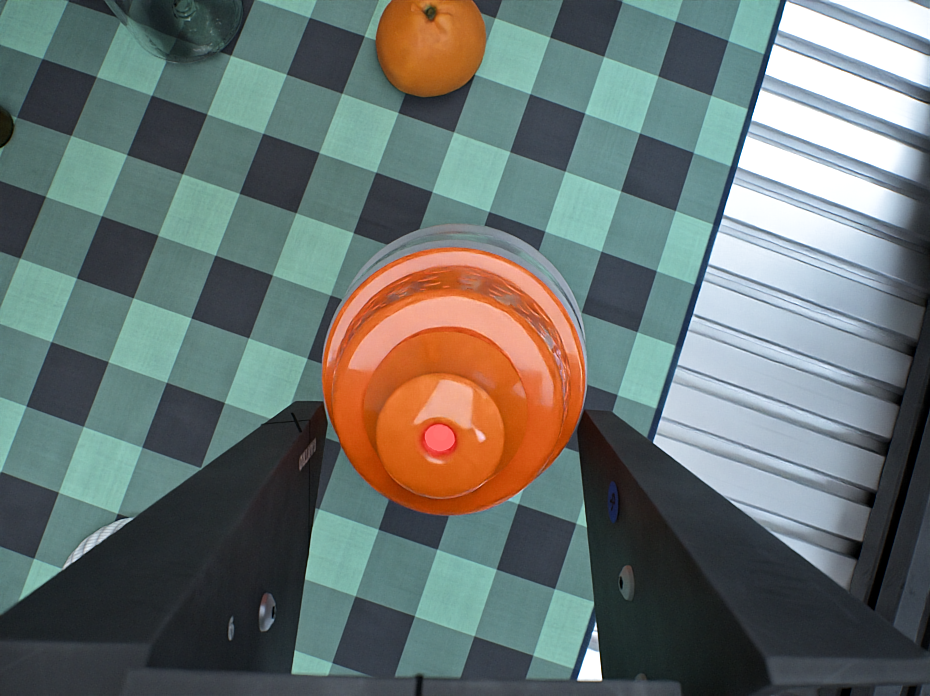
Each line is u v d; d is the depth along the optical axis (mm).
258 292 370
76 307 364
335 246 374
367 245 375
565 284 193
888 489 368
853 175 395
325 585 358
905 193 407
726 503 108
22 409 358
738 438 377
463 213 379
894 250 391
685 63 393
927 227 393
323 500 362
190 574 80
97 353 363
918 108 400
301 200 375
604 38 392
